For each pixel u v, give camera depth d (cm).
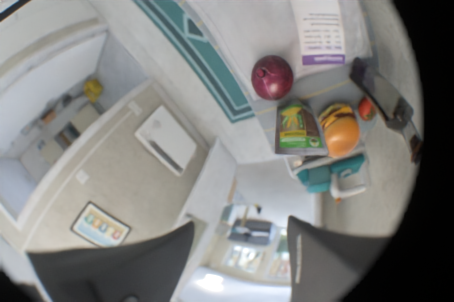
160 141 129.2
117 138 110.9
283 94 18.6
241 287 157.8
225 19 20.7
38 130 172.7
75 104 234.4
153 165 127.5
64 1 83.1
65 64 112.2
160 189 124.3
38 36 63.8
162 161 130.2
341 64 13.5
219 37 23.6
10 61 43.0
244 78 26.9
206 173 139.1
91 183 84.4
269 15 16.6
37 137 180.5
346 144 14.2
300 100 23.3
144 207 107.3
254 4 16.5
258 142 147.9
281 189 185.8
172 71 138.8
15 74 50.2
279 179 172.0
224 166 164.0
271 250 272.6
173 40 114.4
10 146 83.2
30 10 48.7
